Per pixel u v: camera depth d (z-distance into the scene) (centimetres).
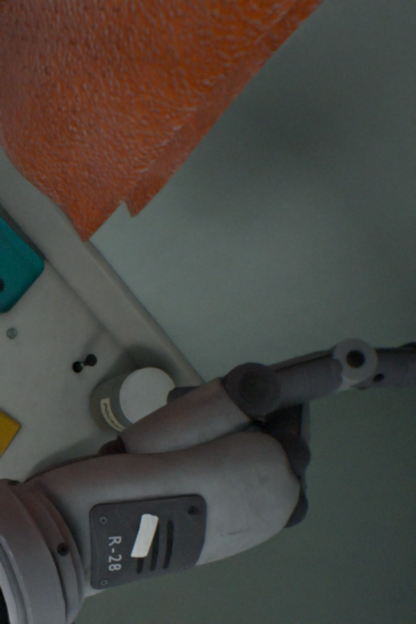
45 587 13.5
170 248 50.7
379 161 32.5
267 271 44.8
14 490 15.3
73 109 20.4
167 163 22.5
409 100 29.1
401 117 30.0
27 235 63.9
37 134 22.4
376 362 17.3
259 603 37.2
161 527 15.5
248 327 51.6
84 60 18.5
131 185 21.9
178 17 15.1
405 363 17.3
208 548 16.3
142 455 16.2
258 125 35.9
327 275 41.1
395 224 34.6
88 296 64.8
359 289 40.1
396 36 27.5
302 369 17.3
